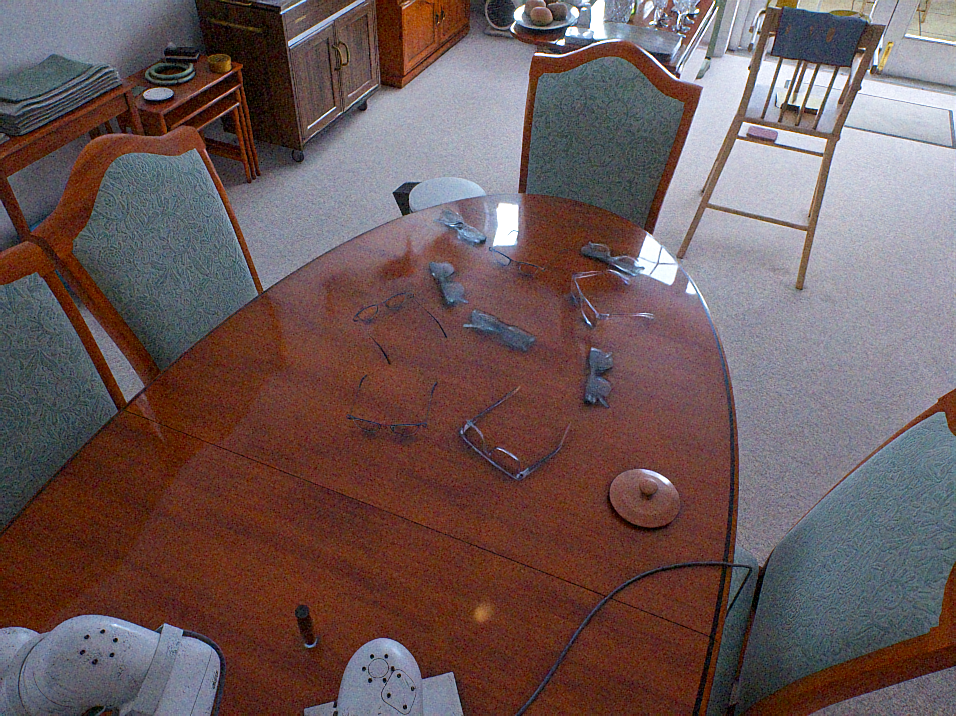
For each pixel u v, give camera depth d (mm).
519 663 993
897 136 3818
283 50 2975
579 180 1950
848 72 4402
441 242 1695
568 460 1248
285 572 1078
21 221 2313
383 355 1417
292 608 1038
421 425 1292
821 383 2480
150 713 652
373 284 1574
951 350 2625
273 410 1305
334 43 3271
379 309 1515
